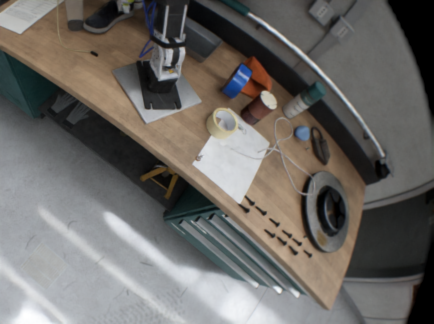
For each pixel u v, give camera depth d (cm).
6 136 167.5
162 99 69.9
